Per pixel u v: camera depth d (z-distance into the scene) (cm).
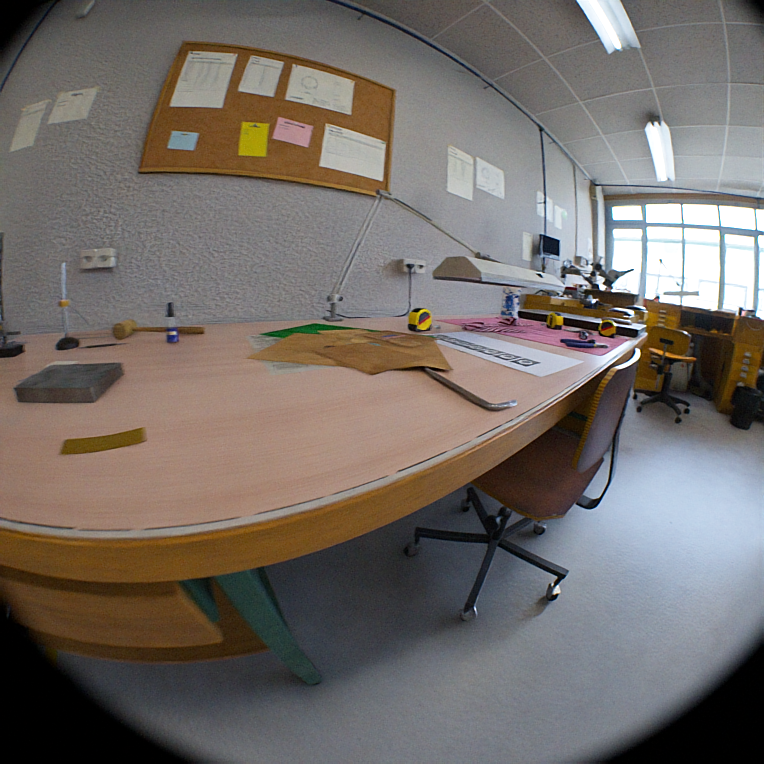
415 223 128.5
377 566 69.9
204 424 23.3
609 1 41.1
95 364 27.0
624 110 126.6
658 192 235.5
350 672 31.7
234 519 12.9
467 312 159.5
